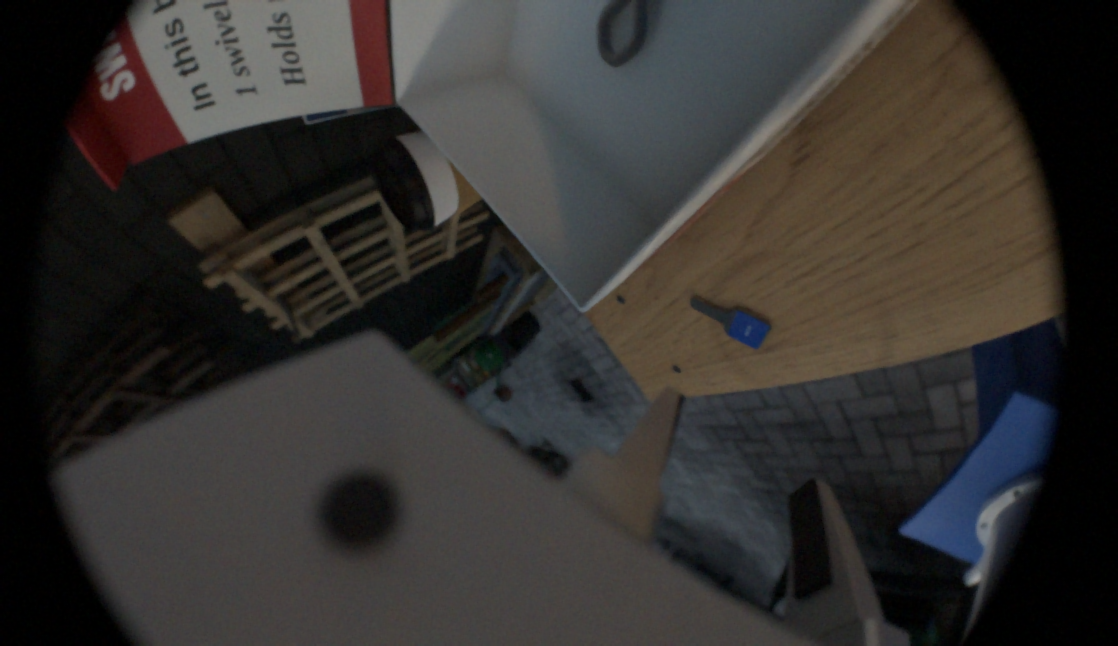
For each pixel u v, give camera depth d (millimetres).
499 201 148
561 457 4601
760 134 53
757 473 1501
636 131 151
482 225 1082
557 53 153
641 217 172
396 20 114
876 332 112
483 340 3017
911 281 90
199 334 420
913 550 830
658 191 163
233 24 78
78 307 205
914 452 745
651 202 170
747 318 164
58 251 139
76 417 208
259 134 311
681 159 142
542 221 150
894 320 102
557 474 4932
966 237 64
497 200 147
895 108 66
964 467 130
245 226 399
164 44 62
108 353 255
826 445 1067
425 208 179
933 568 735
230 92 105
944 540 152
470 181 148
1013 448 89
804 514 61
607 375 2173
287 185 414
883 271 98
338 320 923
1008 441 93
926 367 633
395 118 460
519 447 7547
